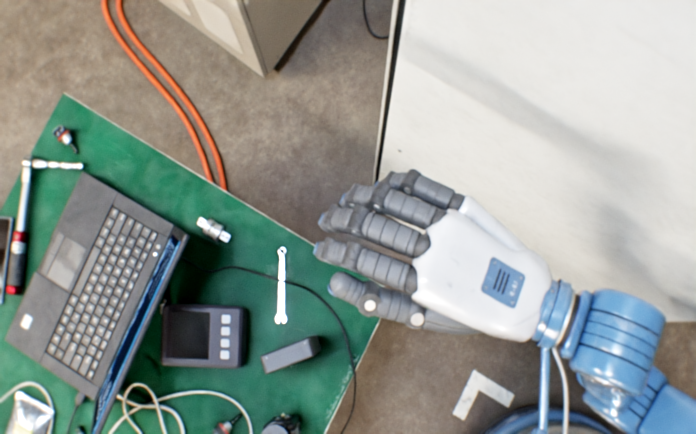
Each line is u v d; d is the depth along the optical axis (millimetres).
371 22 1933
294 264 1072
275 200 1852
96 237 1059
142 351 1052
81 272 1053
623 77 503
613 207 764
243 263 1073
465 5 552
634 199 705
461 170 999
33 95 1912
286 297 1064
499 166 881
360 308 551
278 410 1037
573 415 1628
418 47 687
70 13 1952
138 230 1060
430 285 525
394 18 658
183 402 1039
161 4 1951
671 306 975
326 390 1041
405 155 1108
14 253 1048
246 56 1721
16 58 1932
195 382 1044
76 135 1110
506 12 523
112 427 1033
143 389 1043
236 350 991
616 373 505
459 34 607
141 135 1887
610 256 940
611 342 513
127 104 1902
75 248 1055
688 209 641
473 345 1786
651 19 417
